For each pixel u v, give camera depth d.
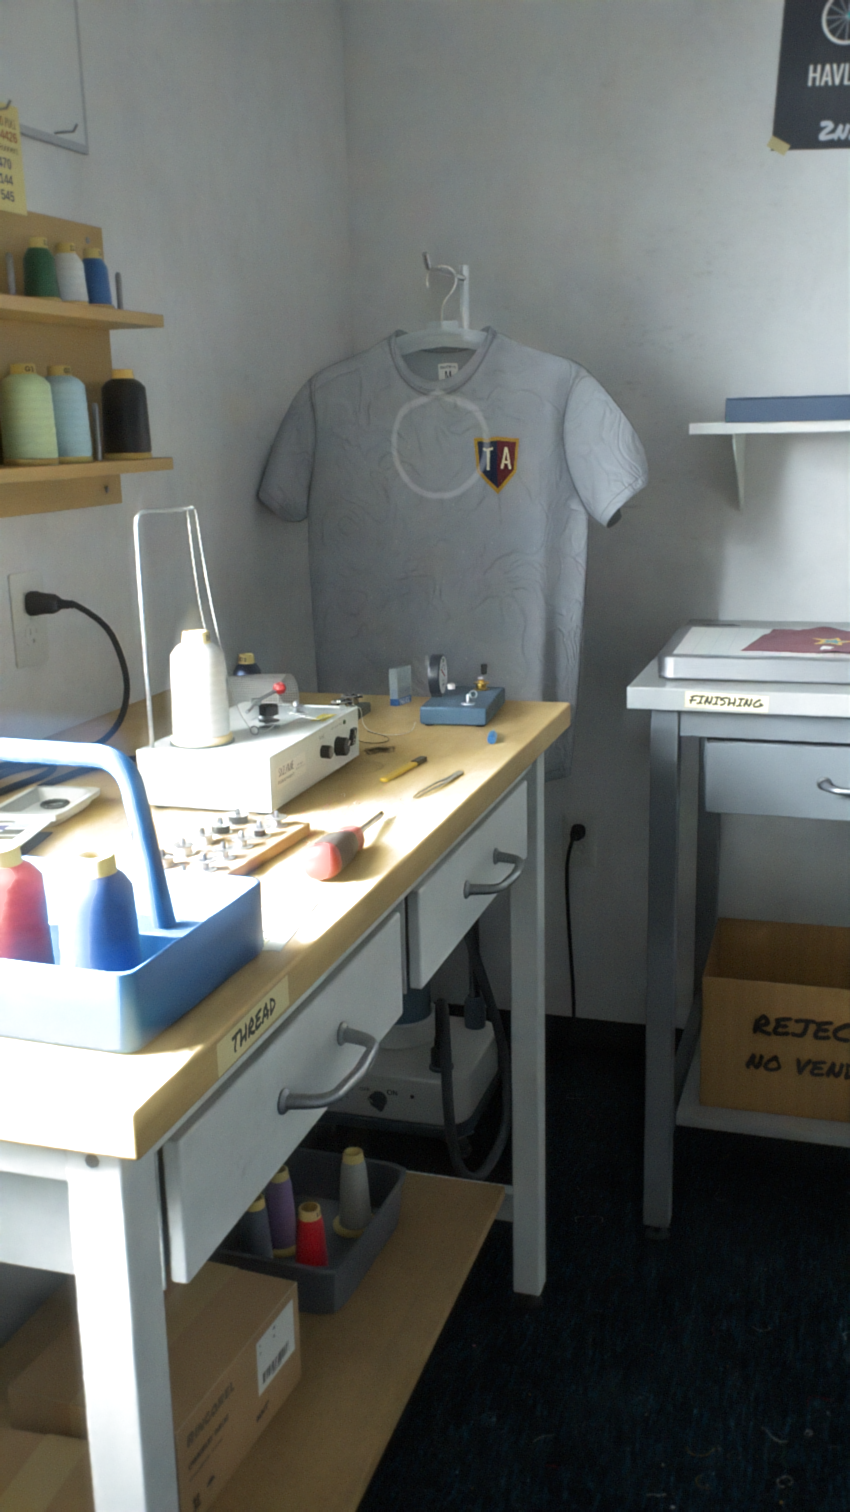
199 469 2.143
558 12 2.484
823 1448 1.791
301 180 2.456
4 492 1.649
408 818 1.370
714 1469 1.759
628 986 2.871
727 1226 2.276
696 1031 2.566
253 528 2.339
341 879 1.193
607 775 2.780
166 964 0.893
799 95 2.400
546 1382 1.920
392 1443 1.813
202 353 2.134
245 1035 0.936
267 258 2.339
